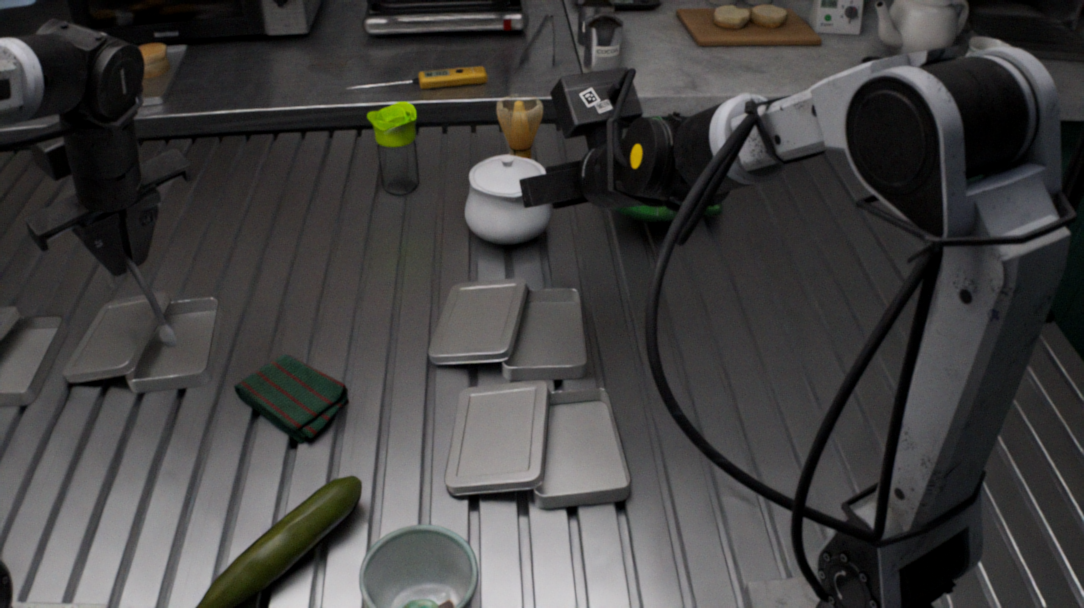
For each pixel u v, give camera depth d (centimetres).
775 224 104.5
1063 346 86.8
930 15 136.1
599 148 70.2
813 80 136.6
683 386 83.6
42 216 64.6
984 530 68.6
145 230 73.2
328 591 64.2
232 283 93.5
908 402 43.2
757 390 81.6
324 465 73.8
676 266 96.7
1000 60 37.4
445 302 91.3
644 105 131.5
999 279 35.5
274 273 94.9
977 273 36.6
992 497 71.3
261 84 133.2
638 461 74.7
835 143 42.4
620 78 68.2
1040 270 35.9
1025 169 37.6
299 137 119.7
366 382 81.9
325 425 77.5
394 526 69.1
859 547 47.5
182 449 74.8
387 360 85.0
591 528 69.2
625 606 63.6
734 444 76.3
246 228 101.8
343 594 64.0
